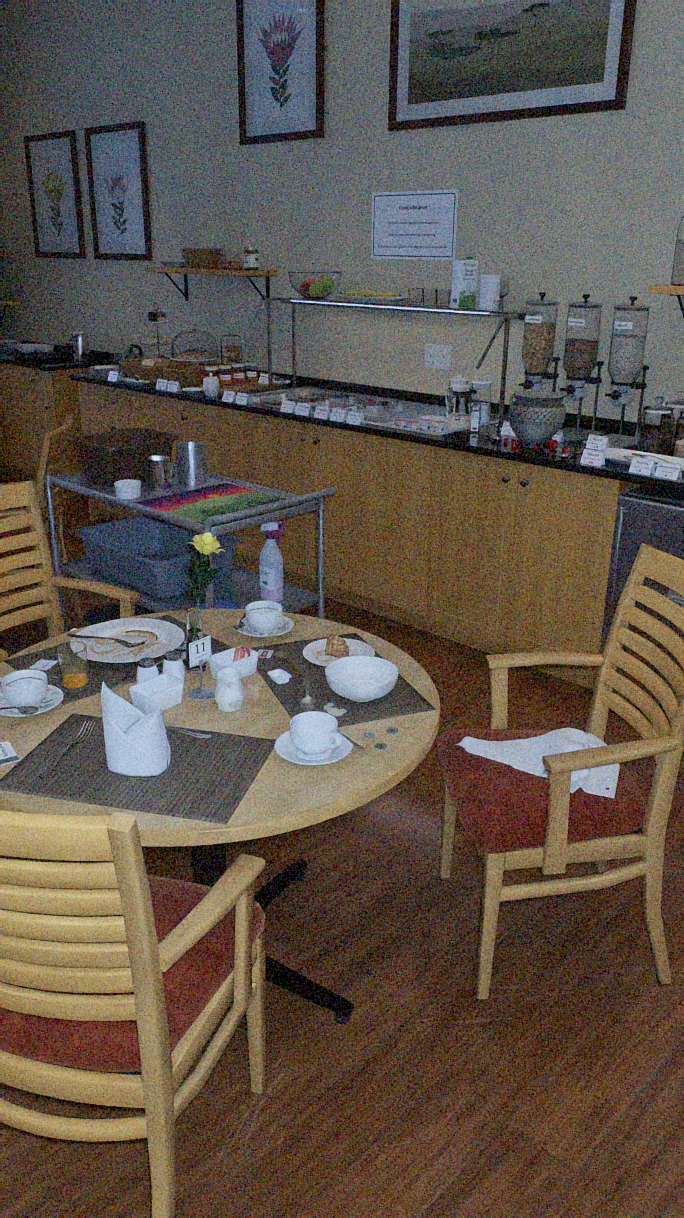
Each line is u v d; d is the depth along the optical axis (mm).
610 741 3337
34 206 6627
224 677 1995
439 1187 1754
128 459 3257
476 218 4228
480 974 2161
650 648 2242
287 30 4683
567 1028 2113
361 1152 1820
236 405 4622
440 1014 2148
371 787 1709
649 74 3557
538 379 3955
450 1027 2113
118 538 3535
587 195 3845
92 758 1793
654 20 3495
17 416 6603
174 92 5372
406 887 2571
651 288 3518
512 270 4170
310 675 2144
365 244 4701
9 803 1650
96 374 5562
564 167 3882
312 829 2822
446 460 3849
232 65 5011
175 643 2253
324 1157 1810
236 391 4958
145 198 5750
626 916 2467
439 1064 2017
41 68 6186
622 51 3576
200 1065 1626
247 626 2388
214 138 5245
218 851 2181
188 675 2142
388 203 4535
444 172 4281
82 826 1189
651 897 2150
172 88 5375
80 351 6341
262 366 5450
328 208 4806
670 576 2209
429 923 2436
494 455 3642
